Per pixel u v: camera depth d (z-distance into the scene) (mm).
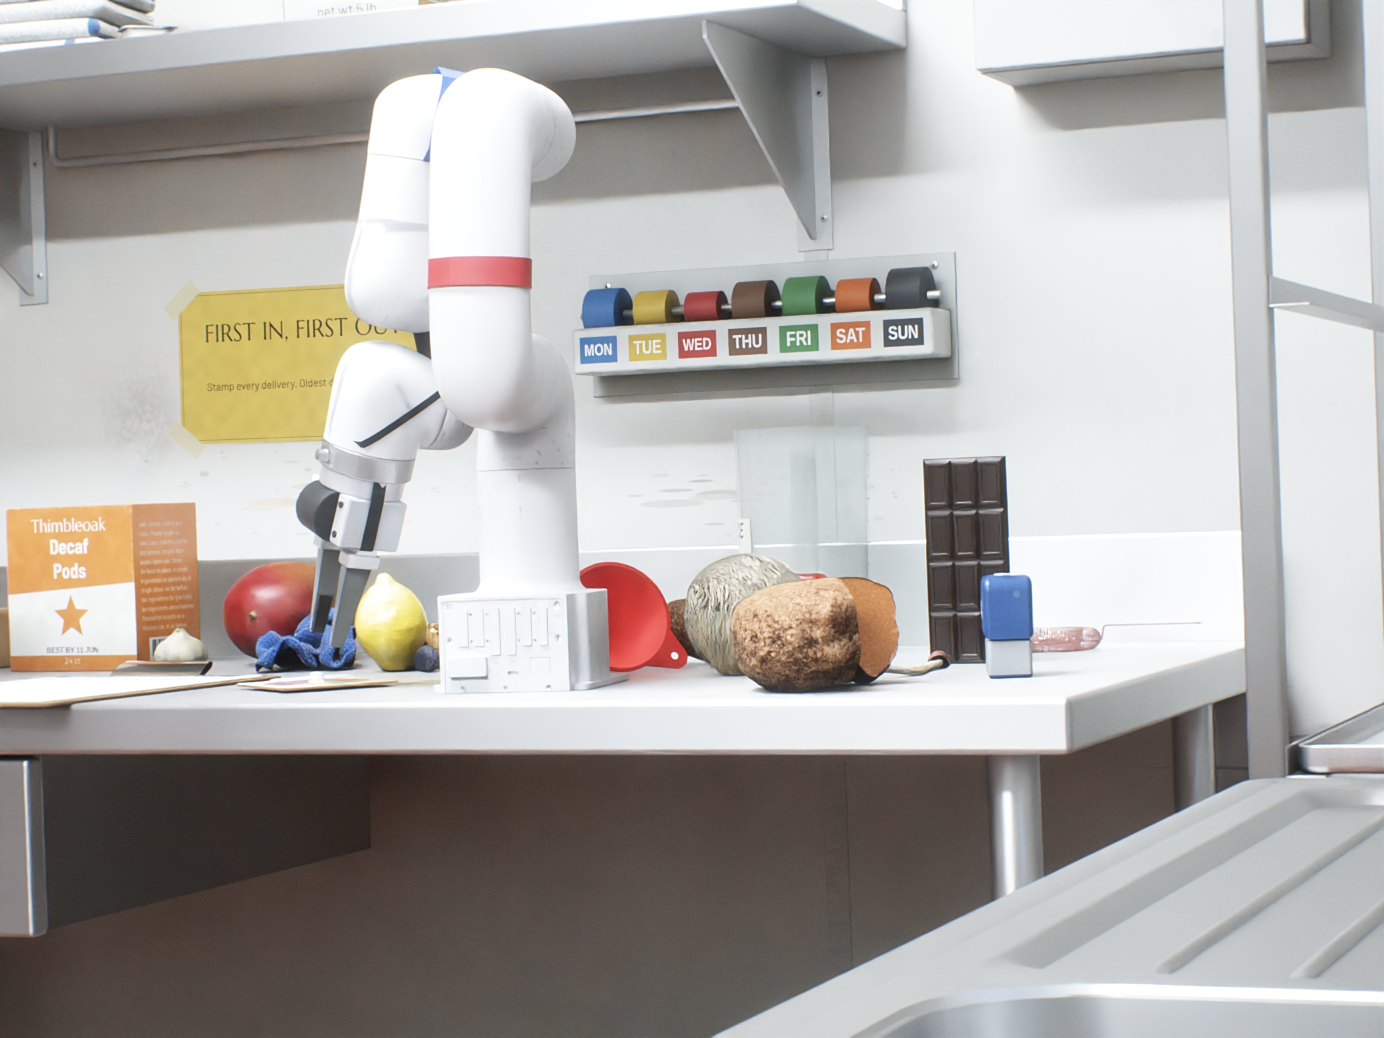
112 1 2976
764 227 2895
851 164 2859
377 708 2266
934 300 2811
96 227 3190
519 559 2361
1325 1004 847
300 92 2985
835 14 2646
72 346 3204
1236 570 2692
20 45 2954
